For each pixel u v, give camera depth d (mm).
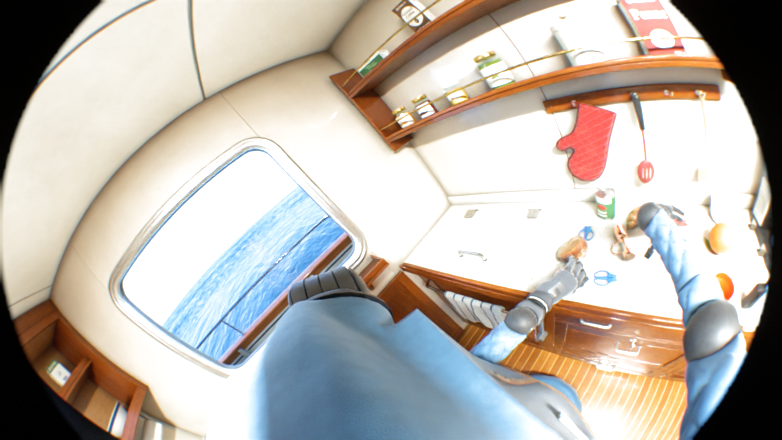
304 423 59
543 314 343
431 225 1111
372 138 887
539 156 624
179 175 490
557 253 545
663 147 228
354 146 844
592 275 409
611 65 161
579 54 206
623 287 315
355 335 150
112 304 318
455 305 901
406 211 1015
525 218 752
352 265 875
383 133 861
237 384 106
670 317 148
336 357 97
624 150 357
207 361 544
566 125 460
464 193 1063
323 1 317
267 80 601
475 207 1025
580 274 372
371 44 592
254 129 618
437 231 1057
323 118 757
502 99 541
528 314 343
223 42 280
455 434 52
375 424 52
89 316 221
